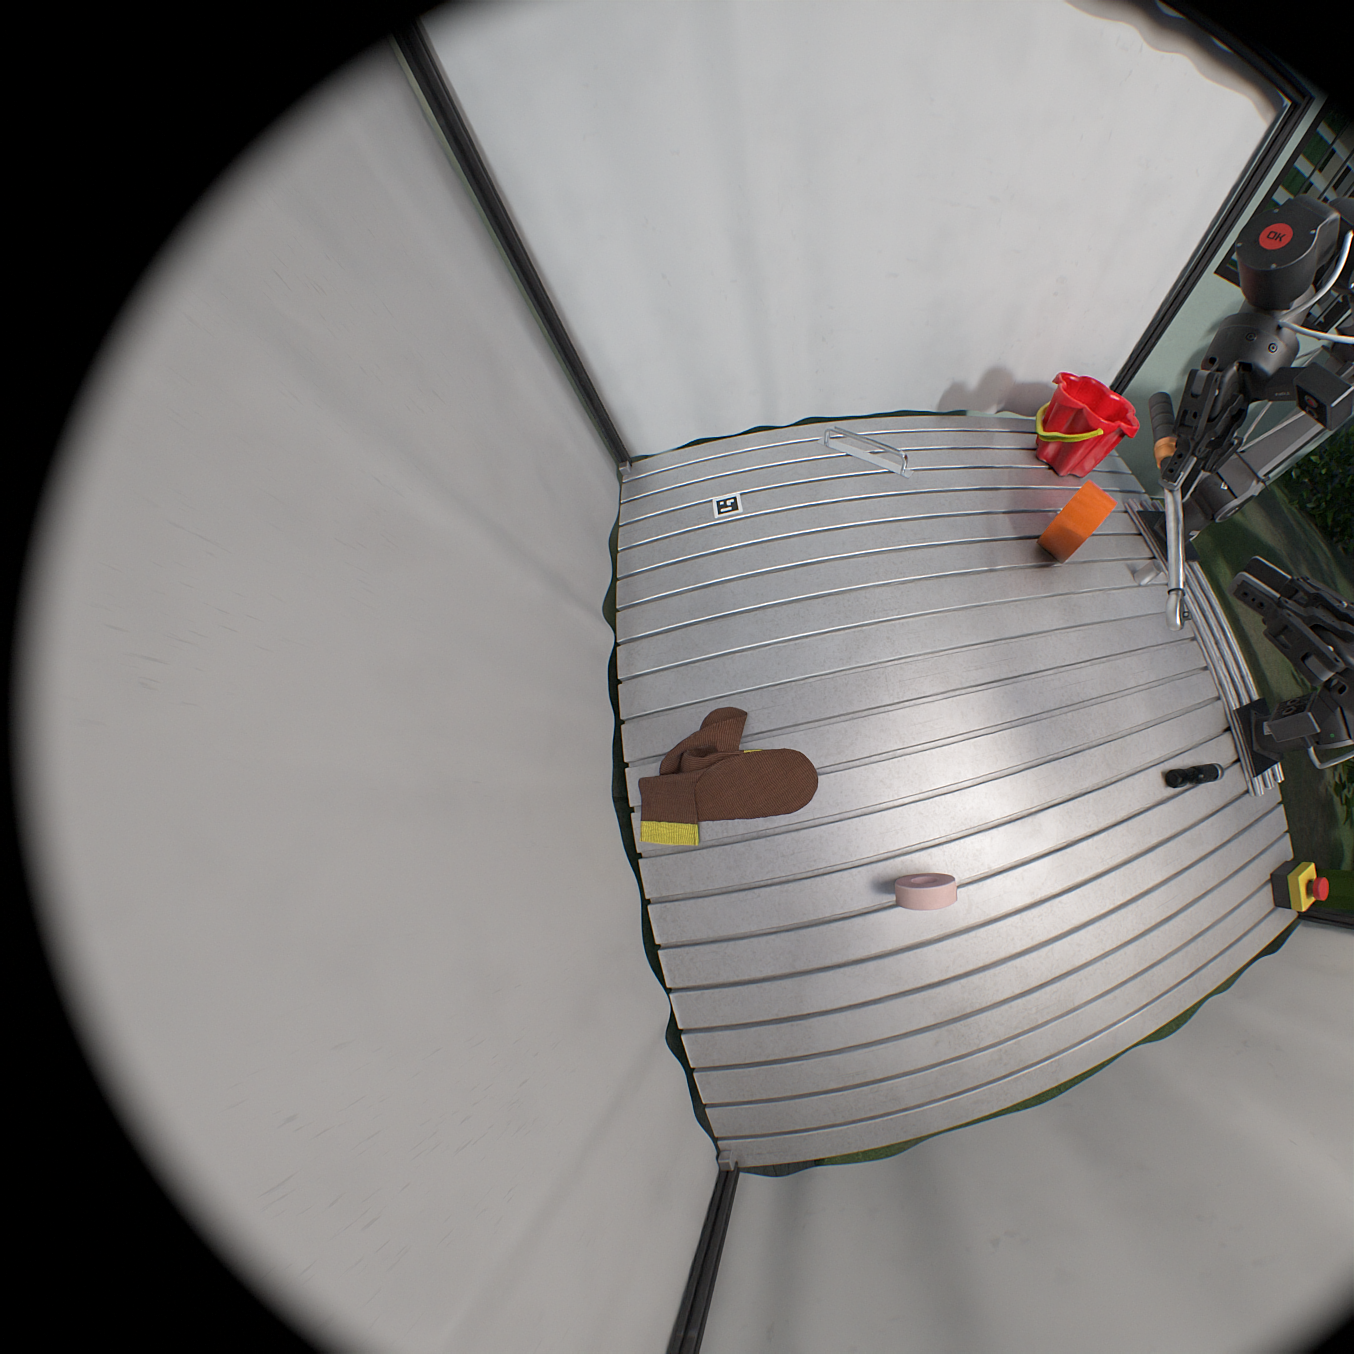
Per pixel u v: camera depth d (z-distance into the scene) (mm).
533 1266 76
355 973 89
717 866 399
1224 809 403
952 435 575
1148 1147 188
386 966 105
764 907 388
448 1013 125
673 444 558
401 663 155
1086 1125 252
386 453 131
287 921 70
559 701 328
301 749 93
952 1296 120
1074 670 457
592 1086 196
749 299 349
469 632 220
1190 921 364
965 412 1070
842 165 196
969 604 480
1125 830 402
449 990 132
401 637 155
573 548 392
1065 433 478
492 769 230
